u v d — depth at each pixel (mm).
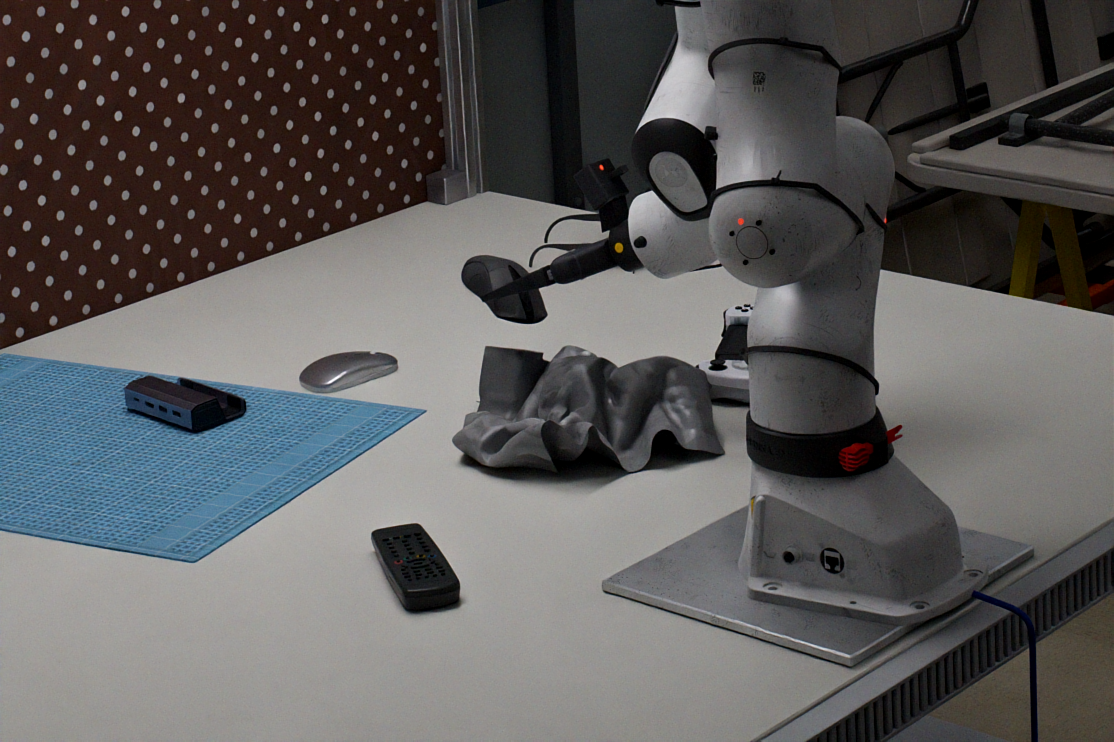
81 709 2369
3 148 3253
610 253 2880
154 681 2414
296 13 3576
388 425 2973
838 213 2412
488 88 4416
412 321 3306
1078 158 4408
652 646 2435
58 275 3331
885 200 2522
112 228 3386
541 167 4529
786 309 2497
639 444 2857
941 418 2925
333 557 2651
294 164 3599
